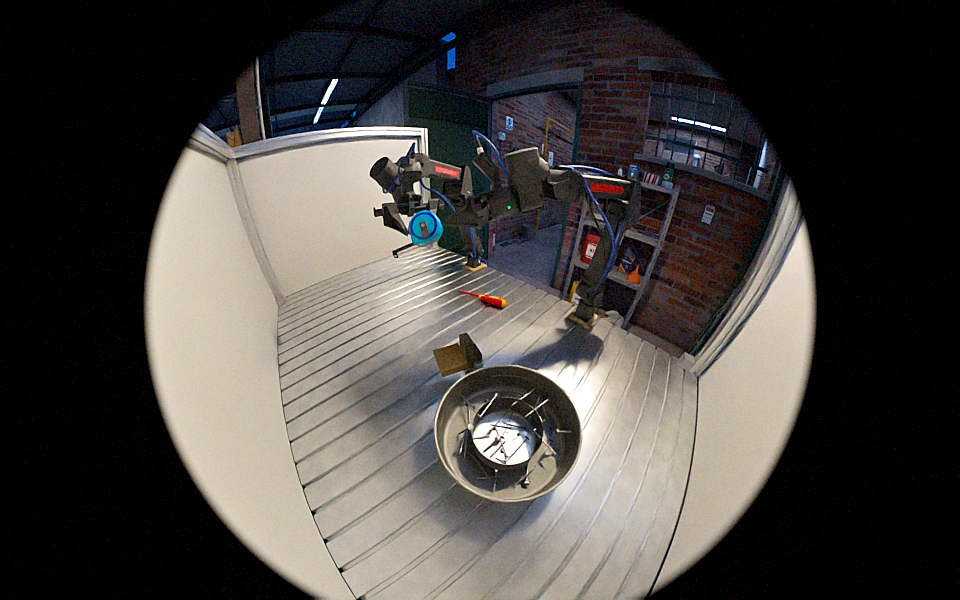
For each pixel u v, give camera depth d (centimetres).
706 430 27.4
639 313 168.1
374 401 41.6
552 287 229.5
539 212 378.1
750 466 11.8
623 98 95.7
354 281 87.6
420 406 41.6
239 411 19.8
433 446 34.6
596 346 56.6
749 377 21.7
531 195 34.1
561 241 197.4
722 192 80.8
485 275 92.9
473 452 33.9
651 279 148.7
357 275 92.6
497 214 36.8
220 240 30.4
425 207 45.2
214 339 20.5
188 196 16.7
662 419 35.5
